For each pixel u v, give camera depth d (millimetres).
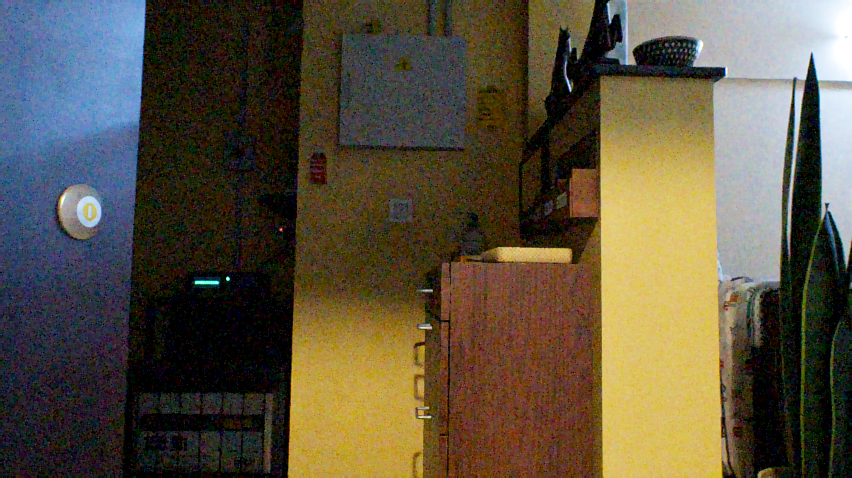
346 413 2211
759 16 3745
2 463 470
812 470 1113
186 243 2832
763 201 3670
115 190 580
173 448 2290
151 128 2867
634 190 1369
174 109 2877
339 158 2281
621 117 1381
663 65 1418
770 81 3729
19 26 486
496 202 2288
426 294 2148
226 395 2311
